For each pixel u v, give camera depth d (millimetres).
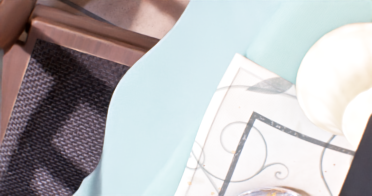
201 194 430
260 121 399
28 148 746
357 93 333
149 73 533
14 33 643
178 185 427
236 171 420
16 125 738
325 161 415
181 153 415
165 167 425
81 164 752
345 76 349
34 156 751
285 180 424
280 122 400
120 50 694
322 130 403
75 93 707
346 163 416
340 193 134
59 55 691
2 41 614
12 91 722
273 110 395
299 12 362
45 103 715
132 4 1145
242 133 404
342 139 406
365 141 125
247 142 408
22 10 690
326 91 361
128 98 543
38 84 705
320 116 380
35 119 726
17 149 750
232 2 444
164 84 496
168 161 424
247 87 387
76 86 703
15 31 647
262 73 382
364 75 341
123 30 749
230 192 429
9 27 640
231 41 411
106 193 519
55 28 681
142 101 515
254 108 394
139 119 504
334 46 362
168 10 1151
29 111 722
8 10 673
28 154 750
